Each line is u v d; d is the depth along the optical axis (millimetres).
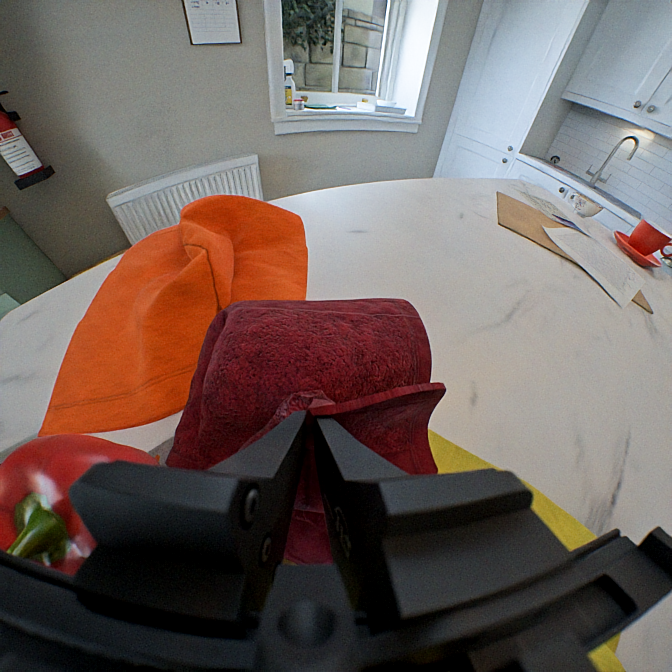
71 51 377
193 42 548
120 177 786
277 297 186
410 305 149
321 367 106
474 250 275
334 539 59
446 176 1785
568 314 225
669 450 130
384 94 1315
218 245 189
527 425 148
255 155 998
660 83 516
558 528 103
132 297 192
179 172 889
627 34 502
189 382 148
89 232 855
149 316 145
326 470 70
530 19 672
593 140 1036
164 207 942
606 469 125
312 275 221
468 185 448
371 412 104
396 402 104
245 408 104
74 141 572
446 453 136
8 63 297
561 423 149
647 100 594
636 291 286
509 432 145
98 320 173
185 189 941
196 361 155
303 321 118
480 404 157
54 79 401
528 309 220
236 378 101
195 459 119
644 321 242
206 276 165
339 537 53
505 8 714
